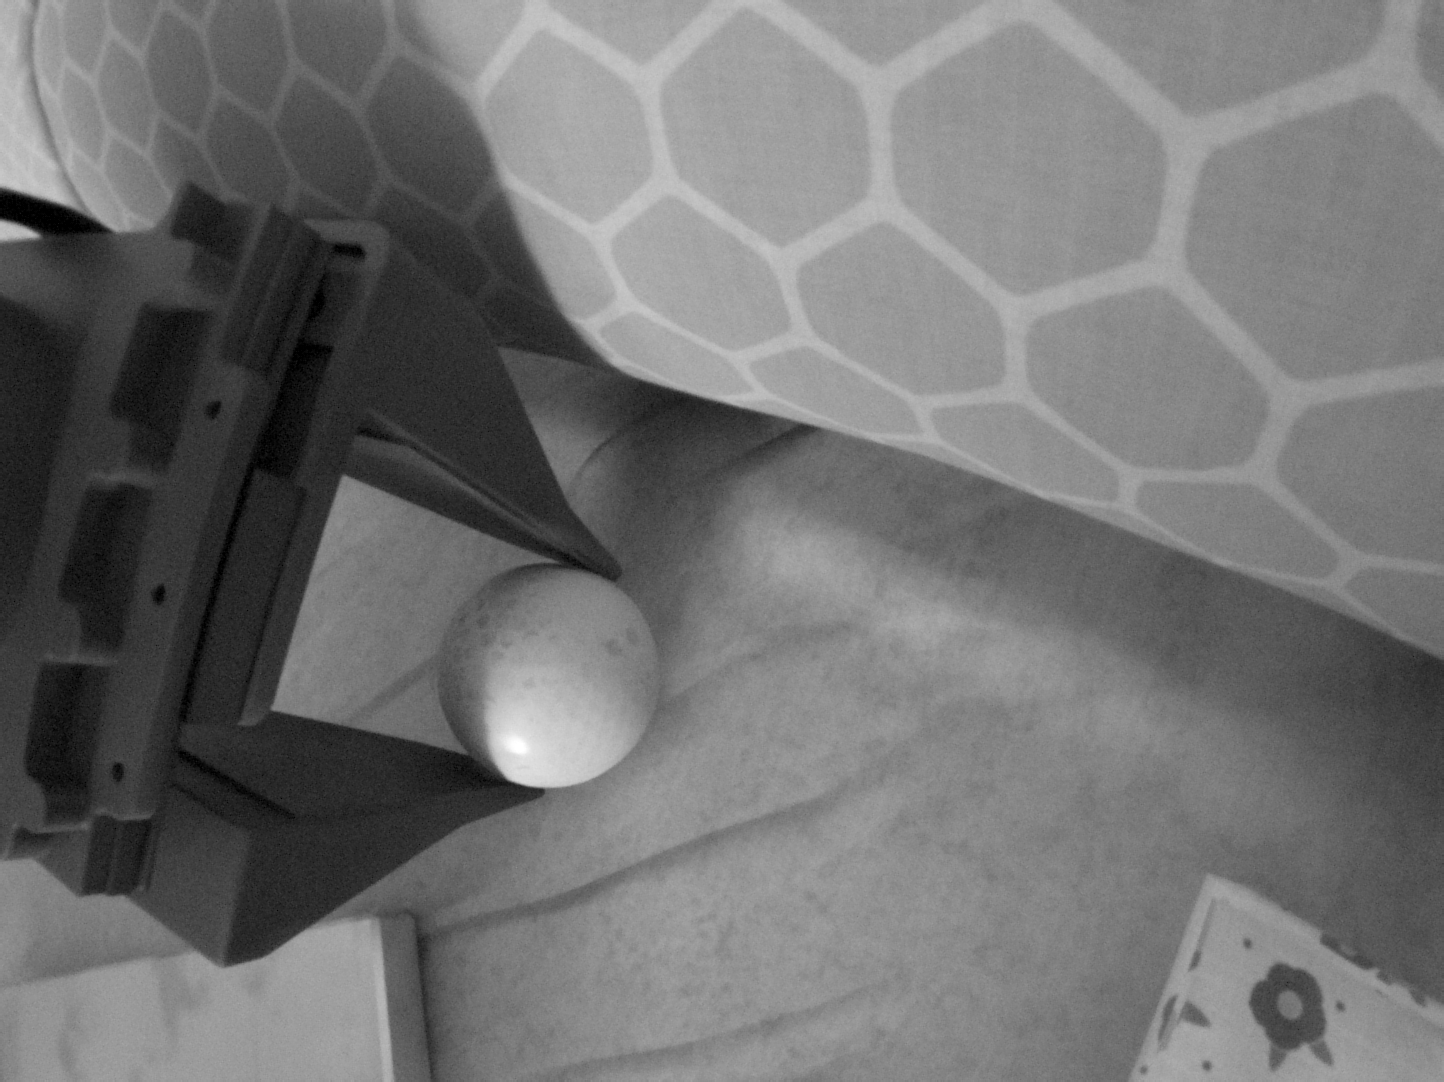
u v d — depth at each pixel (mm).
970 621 144
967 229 64
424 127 89
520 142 83
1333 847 116
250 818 103
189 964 209
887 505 154
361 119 93
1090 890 134
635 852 170
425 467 107
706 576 172
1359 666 116
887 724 152
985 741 144
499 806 156
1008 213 60
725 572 170
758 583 166
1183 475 75
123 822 89
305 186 112
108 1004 226
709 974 162
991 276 67
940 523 149
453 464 105
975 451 98
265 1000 194
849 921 152
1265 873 122
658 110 71
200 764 114
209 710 88
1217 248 51
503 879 186
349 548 221
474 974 187
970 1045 140
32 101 136
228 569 82
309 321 84
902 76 55
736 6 58
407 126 90
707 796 165
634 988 169
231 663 88
